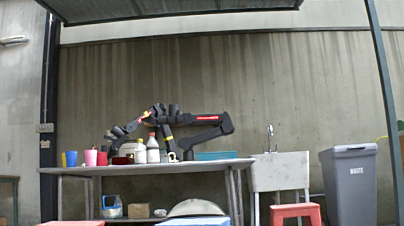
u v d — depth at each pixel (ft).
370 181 10.450
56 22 13.629
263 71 13.434
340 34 13.614
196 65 13.569
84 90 13.554
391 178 12.494
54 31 13.551
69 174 6.880
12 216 12.733
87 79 13.632
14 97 13.623
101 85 13.564
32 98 13.582
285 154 10.878
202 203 11.392
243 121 13.110
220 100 13.286
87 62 13.763
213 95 13.330
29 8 14.358
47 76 13.160
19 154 13.179
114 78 13.595
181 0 13.096
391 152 6.834
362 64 13.355
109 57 13.764
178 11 14.312
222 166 6.934
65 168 6.328
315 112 13.073
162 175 12.853
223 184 12.717
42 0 11.583
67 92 13.567
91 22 13.941
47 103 13.004
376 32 7.223
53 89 13.186
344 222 10.337
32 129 13.346
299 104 13.151
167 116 6.974
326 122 12.988
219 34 13.736
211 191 12.686
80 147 13.146
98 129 13.249
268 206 12.510
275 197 11.784
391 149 6.831
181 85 13.445
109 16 14.130
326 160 11.240
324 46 13.541
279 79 13.355
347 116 12.999
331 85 13.242
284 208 6.811
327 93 13.190
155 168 6.441
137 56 13.725
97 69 13.692
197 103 13.296
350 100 13.108
